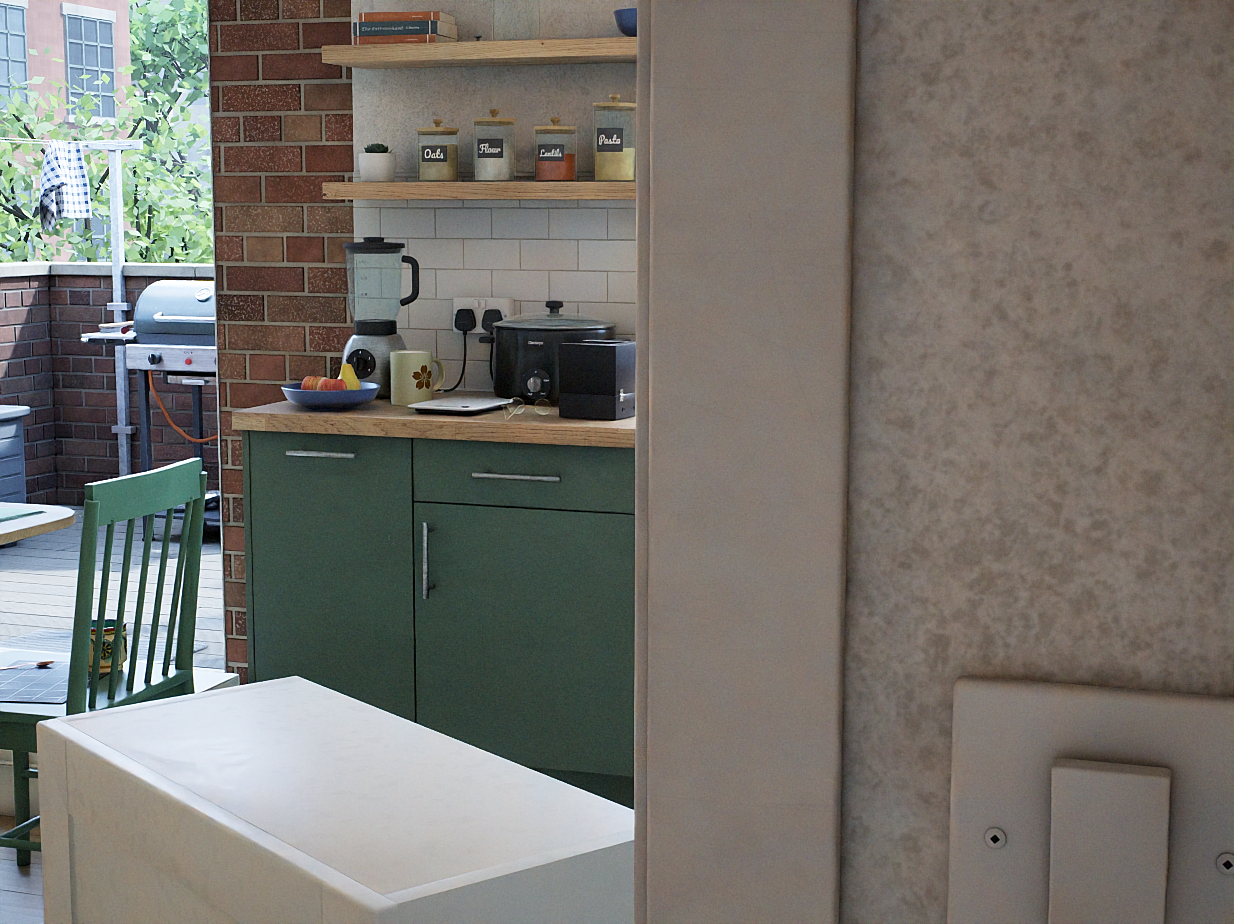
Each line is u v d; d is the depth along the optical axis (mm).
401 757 2067
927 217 500
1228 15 469
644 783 545
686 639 531
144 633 5994
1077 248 488
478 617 4069
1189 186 477
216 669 5533
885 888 528
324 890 1685
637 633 540
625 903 1803
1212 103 473
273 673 4257
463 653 4092
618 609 3959
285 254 4767
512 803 1909
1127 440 491
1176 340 483
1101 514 495
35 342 8341
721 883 537
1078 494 497
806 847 528
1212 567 488
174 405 8289
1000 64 489
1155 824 484
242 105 4747
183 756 2069
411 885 1679
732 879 536
